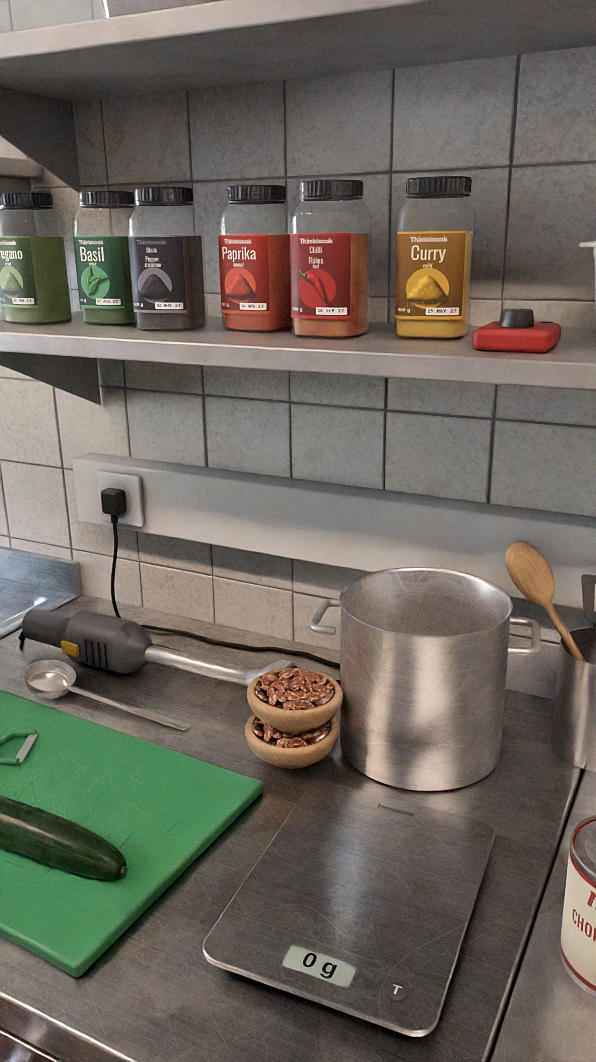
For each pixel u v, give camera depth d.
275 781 1.007
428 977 0.714
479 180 1.023
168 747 1.077
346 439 1.208
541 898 0.842
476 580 1.070
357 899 0.796
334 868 0.835
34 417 1.474
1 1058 0.763
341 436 1.210
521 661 1.186
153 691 1.209
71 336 1.022
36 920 0.790
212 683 1.228
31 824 0.853
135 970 0.754
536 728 1.107
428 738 0.958
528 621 1.023
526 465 1.099
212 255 1.219
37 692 1.177
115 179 1.256
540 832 0.917
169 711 1.158
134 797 0.958
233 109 1.139
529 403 1.074
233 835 0.918
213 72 1.034
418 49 0.923
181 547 1.409
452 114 1.015
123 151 1.236
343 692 1.027
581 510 1.084
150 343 0.971
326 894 0.803
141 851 0.875
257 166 1.148
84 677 1.251
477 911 0.813
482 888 0.841
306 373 1.206
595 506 1.074
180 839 0.891
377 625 1.115
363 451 1.201
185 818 0.922
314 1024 0.701
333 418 1.207
